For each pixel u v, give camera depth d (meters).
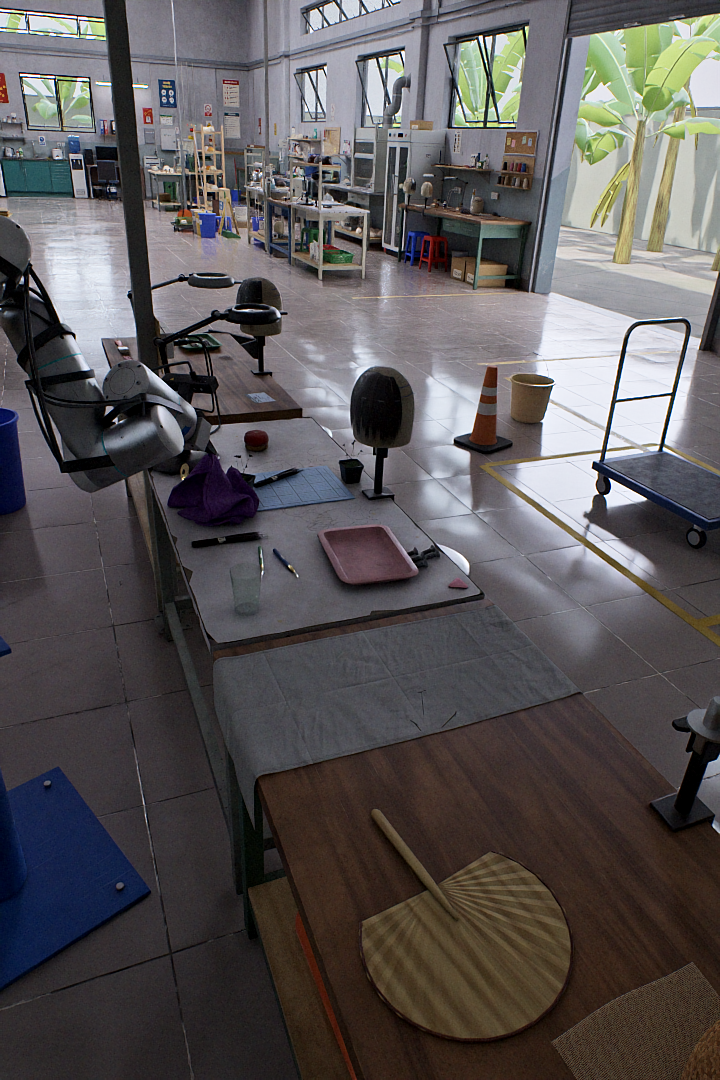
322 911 0.867
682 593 2.955
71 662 2.414
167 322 6.801
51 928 1.596
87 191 18.843
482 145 9.632
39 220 13.773
